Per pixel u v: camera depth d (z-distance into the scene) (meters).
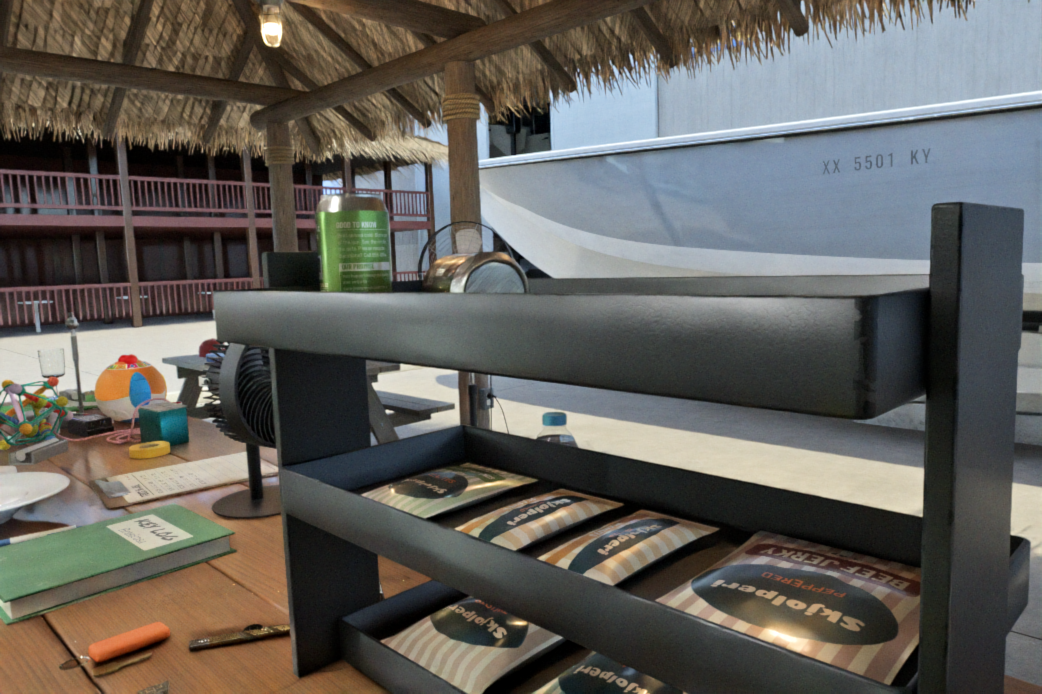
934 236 0.288
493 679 0.672
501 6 4.040
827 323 0.266
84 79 4.665
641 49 4.096
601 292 0.628
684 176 5.521
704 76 20.117
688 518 0.643
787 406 0.280
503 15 4.100
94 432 1.883
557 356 0.362
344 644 0.752
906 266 4.538
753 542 0.554
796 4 3.375
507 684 0.700
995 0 15.272
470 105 4.045
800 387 0.276
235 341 0.623
